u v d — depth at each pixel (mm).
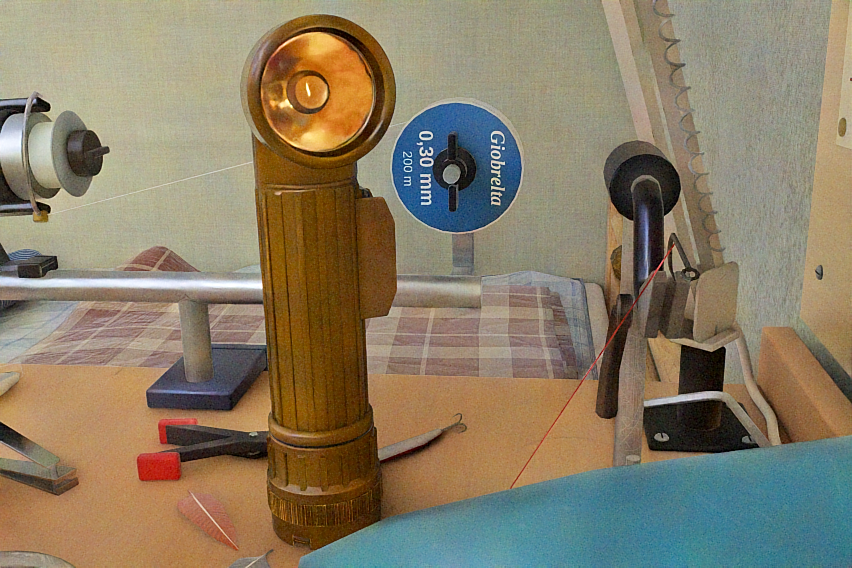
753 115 680
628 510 136
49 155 476
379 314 360
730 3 770
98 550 373
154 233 1635
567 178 1511
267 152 328
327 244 336
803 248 545
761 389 515
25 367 574
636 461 190
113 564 364
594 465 433
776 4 617
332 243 337
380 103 313
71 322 1220
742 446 440
